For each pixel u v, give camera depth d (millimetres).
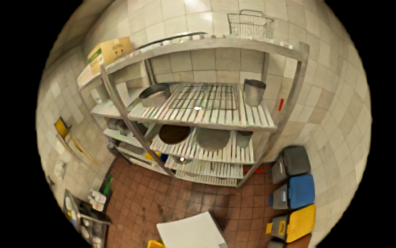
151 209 1195
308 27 290
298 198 624
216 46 291
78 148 860
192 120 540
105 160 1576
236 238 785
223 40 272
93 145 1302
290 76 669
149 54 337
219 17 515
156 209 1208
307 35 352
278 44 226
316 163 786
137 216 1038
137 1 376
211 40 280
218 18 522
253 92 511
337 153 418
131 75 975
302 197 606
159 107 666
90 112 846
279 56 597
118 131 1123
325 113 722
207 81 905
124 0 313
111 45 432
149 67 827
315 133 936
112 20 464
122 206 1113
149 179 1633
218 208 1230
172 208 1249
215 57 747
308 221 303
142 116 610
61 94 463
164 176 1692
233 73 807
